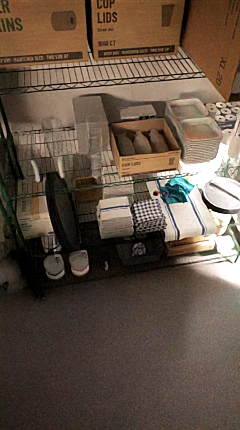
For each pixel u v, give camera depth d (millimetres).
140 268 2906
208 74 1390
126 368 2337
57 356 2383
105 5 1341
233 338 2497
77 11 1336
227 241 2818
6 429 2075
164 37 1488
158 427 2099
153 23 1432
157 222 2294
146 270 2680
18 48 1392
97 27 1397
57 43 1410
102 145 2003
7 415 2127
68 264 2920
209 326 2558
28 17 1313
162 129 2098
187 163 1947
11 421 2105
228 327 2555
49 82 2025
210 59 1353
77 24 1372
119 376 2300
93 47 1458
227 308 2663
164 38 1491
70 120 2253
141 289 2765
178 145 1847
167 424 2111
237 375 2319
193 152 1867
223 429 2098
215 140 1830
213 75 1347
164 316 2606
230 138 2061
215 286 2797
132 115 2075
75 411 2150
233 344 2467
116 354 2401
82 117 1905
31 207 2164
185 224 2408
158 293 2743
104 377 2294
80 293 2729
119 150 1940
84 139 1944
